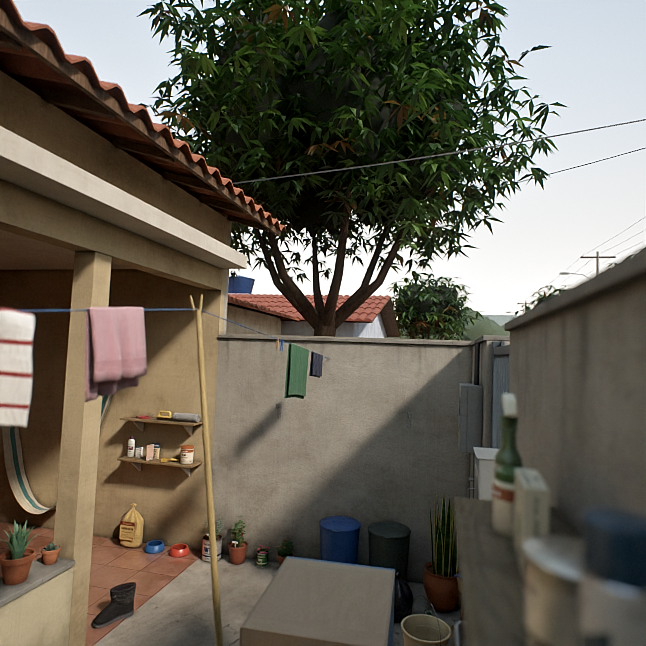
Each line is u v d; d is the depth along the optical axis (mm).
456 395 3935
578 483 873
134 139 3064
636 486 617
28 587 2430
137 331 1509
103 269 2938
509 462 944
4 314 1068
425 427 3974
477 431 2848
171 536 4429
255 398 4336
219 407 4410
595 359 793
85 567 2846
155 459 4428
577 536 854
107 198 2587
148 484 4521
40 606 2519
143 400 4596
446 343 3964
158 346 4601
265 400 4312
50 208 2526
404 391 4034
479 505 1013
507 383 2186
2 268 4997
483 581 666
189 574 3893
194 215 3982
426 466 3949
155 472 4513
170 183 3623
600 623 349
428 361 4006
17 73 2339
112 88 2342
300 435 4215
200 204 4076
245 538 4263
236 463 4333
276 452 4254
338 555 3714
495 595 628
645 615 335
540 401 1220
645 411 596
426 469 3948
